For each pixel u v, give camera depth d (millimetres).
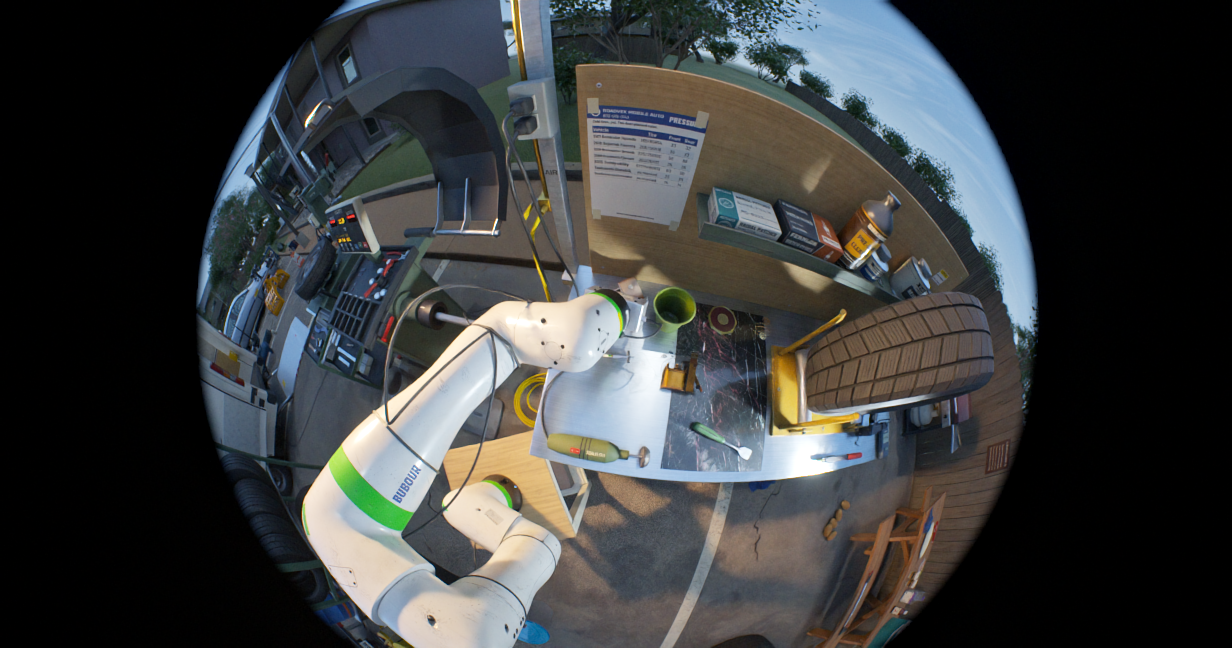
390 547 88
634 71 245
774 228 356
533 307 352
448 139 715
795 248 372
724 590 853
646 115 319
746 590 824
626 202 517
